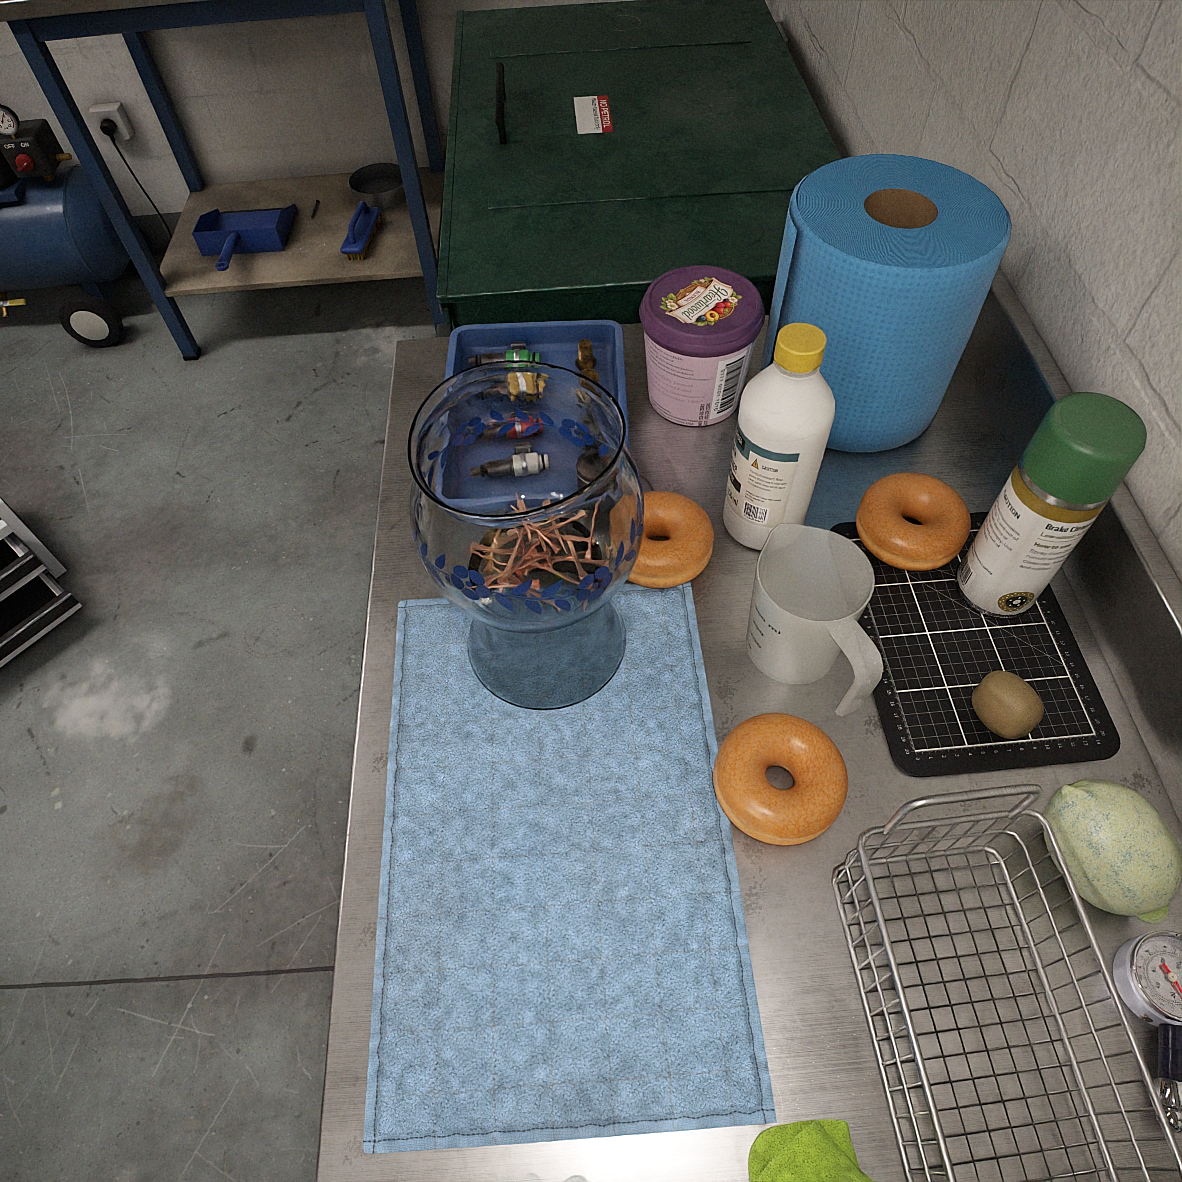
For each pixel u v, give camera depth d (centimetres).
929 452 78.4
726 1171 47.3
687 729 62.8
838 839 58.1
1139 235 60.3
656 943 54.2
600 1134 48.2
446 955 54.2
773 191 104.7
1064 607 68.2
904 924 54.3
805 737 58.1
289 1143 123.9
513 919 55.3
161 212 246.9
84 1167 122.5
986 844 56.4
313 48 213.1
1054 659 65.2
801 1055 50.6
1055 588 69.3
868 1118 48.5
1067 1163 46.8
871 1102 49.0
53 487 202.4
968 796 46.5
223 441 209.3
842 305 66.6
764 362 78.8
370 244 218.1
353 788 61.3
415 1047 51.1
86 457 207.9
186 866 148.5
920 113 94.6
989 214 66.1
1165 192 57.1
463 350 87.4
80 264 215.6
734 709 64.0
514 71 125.9
